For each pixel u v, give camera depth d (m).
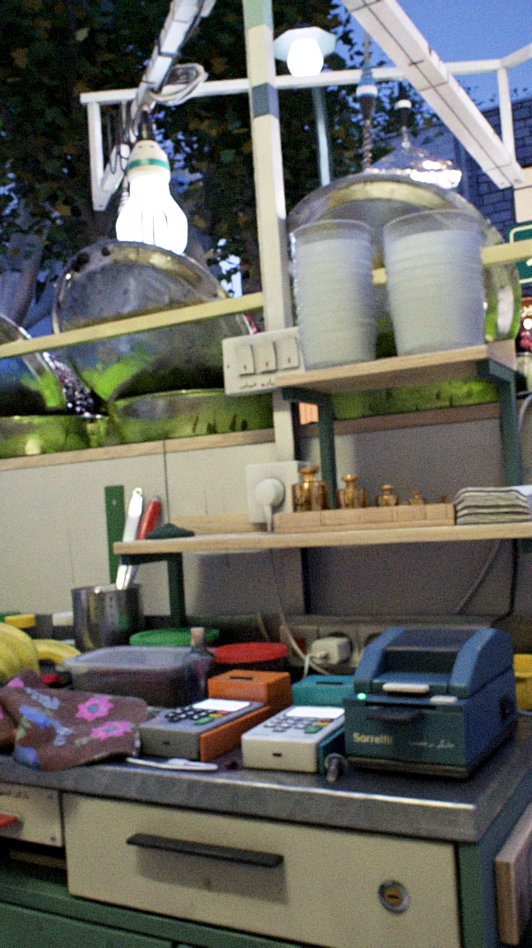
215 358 1.464
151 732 0.863
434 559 1.195
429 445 1.198
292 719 0.847
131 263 1.400
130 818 0.829
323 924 0.731
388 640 0.833
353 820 0.713
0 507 1.587
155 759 0.851
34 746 0.859
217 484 1.363
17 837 0.899
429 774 0.748
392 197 1.191
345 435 1.258
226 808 0.772
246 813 0.762
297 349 1.214
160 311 1.441
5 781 0.903
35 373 1.636
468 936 0.670
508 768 0.759
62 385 1.691
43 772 0.876
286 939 0.759
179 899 0.802
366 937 0.712
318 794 0.728
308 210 1.261
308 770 0.774
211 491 1.368
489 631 0.813
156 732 0.859
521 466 1.138
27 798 0.892
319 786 0.737
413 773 0.754
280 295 1.265
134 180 1.955
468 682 0.741
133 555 1.214
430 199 1.180
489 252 1.161
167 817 0.808
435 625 1.101
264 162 1.277
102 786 0.839
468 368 1.040
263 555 1.324
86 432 1.742
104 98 2.555
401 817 0.693
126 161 2.375
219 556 1.361
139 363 1.529
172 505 1.404
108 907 0.845
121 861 0.834
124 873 0.833
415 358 1.004
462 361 0.981
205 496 1.374
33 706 0.912
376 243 1.241
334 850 0.726
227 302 1.358
